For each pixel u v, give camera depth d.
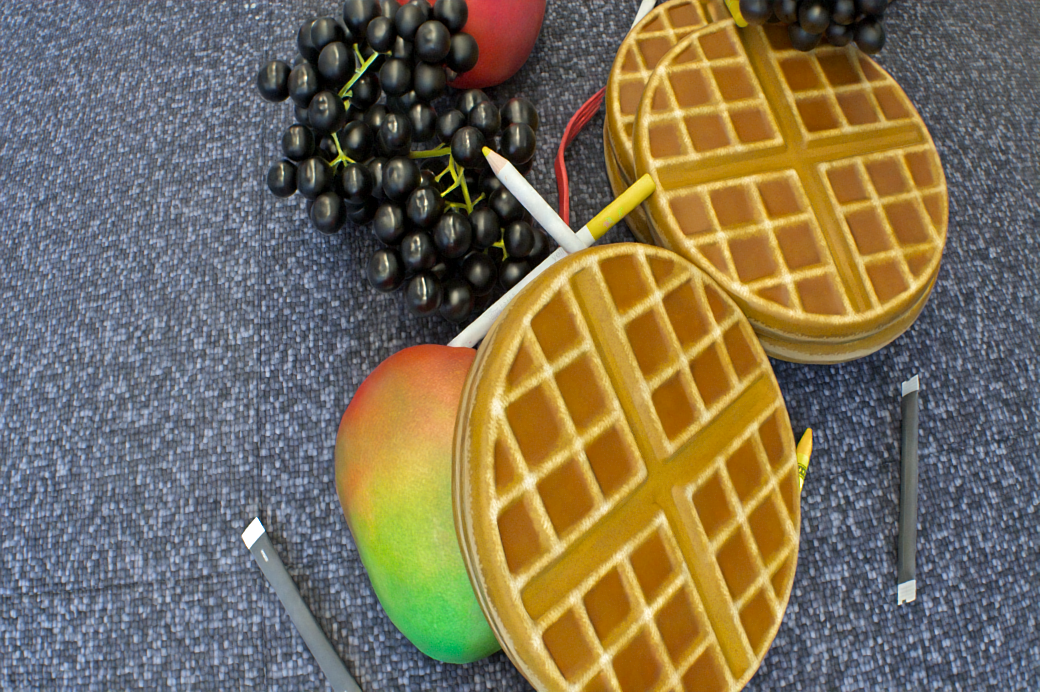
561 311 0.331
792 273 0.396
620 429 0.337
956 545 0.419
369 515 0.351
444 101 0.532
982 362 0.464
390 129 0.410
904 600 0.402
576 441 0.323
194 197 0.500
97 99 0.535
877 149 0.434
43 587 0.400
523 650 0.301
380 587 0.360
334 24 0.425
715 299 0.380
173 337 0.461
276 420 0.442
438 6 0.427
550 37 0.557
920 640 0.398
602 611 0.319
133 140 0.519
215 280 0.476
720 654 0.347
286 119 0.526
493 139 0.452
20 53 0.557
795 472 0.389
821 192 0.419
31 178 0.508
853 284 0.401
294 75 0.421
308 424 0.441
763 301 0.389
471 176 0.465
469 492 0.303
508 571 0.298
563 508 0.317
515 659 0.308
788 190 0.417
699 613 0.344
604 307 0.342
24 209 0.497
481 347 0.341
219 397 0.446
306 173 0.418
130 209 0.497
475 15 0.465
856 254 0.403
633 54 0.491
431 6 0.434
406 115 0.421
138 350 0.457
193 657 0.390
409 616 0.352
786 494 0.385
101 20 0.568
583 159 0.515
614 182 0.486
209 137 0.520
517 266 0.423
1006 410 0.451
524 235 0.417
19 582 0.400
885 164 0.427
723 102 0.433
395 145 0.414
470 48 0.428
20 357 0.454
